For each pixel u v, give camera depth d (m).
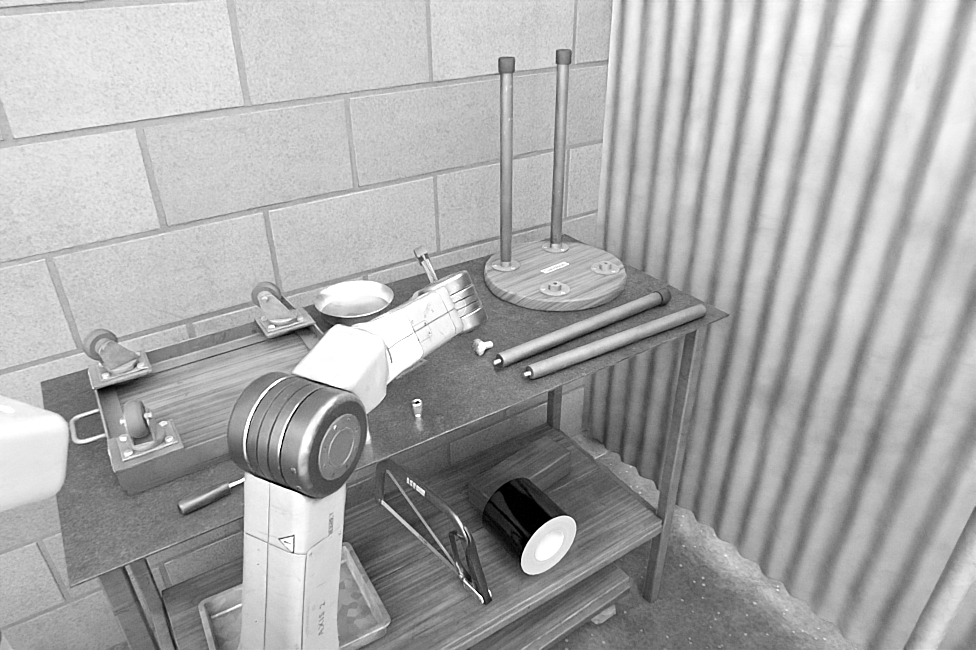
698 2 1.423
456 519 1.325
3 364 1.212
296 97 1.310
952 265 1.139
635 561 1.833
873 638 1.506
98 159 1.164
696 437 1.809
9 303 1.176
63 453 0.413
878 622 1.486
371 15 1.324
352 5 1.296
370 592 1.338
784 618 1.667
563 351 1.185
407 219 1.567
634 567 1.815
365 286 1.344
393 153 1.478
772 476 1.625
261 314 1.461
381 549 1.491
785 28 1.283
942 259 1.150
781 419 1.545
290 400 0.593
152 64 1.149
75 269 1.215
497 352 1.185
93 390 1.095
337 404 0.595
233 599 1.348
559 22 1.573
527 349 1.153
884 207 1.215
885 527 1.395
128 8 1.095
